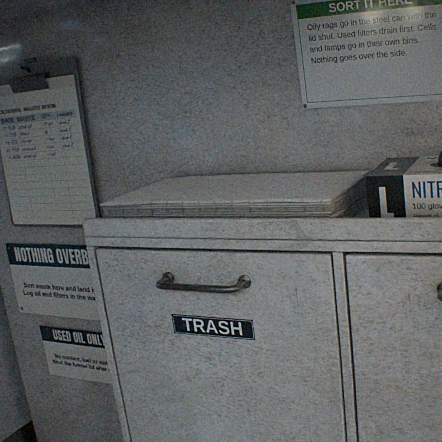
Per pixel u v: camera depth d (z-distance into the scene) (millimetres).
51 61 1315
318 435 995
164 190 1136
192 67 1198
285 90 1133
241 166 1204
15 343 1582
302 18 1085
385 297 896
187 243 1012
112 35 1254
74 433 1572
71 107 1318
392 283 887
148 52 1229
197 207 1023
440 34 996
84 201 1359
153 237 1038
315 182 1048
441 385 890
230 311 1009
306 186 1029
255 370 1015
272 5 1105
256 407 1032
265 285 972
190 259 1017
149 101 1254
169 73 1221
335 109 1103
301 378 984
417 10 1001
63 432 1589
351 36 1057
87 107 1319
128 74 1259
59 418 1581
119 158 1315
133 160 1301
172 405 1105
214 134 1212
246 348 1013
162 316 1067
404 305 886
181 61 1204
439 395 894
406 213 911
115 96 1284
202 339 1044
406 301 884
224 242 984
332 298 931
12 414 1606
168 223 1018
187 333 1053
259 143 1178
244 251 981
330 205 931
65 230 1421
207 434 1088
